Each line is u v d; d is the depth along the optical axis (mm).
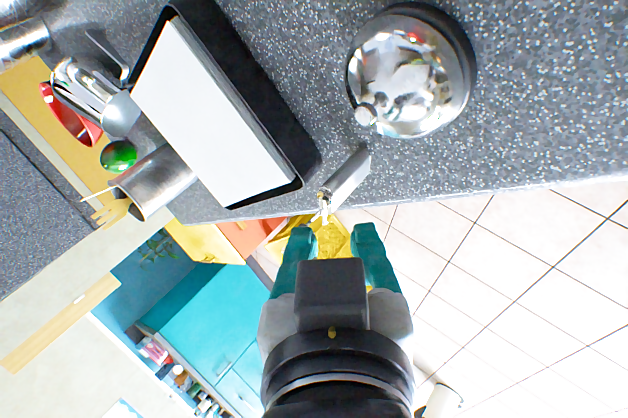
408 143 318
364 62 239
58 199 1442
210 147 427
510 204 1399
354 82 250
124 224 1611
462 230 1624
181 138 456
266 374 175
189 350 2851
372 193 386
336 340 167
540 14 208
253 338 3152
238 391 3051
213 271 3092
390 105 240
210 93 360
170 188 575
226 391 2995
